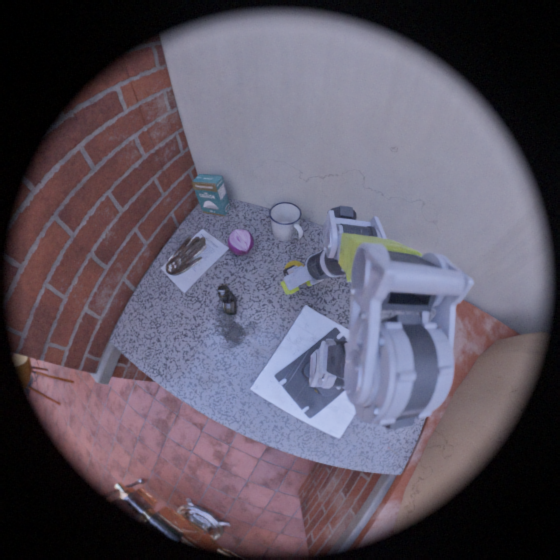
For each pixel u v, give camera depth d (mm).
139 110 299
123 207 417
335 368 222
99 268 406
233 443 1020
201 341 481
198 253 583
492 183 236
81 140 211
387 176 393
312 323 489
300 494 790
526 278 314
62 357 312
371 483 398
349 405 402
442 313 131
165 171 499
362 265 142
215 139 484
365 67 200
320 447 368
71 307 336
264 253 586
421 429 360
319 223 634
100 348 459
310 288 539
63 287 303
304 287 540
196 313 512
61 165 197
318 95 293
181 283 549
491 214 290
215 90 336
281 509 780
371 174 410
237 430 389
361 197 481
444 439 311
